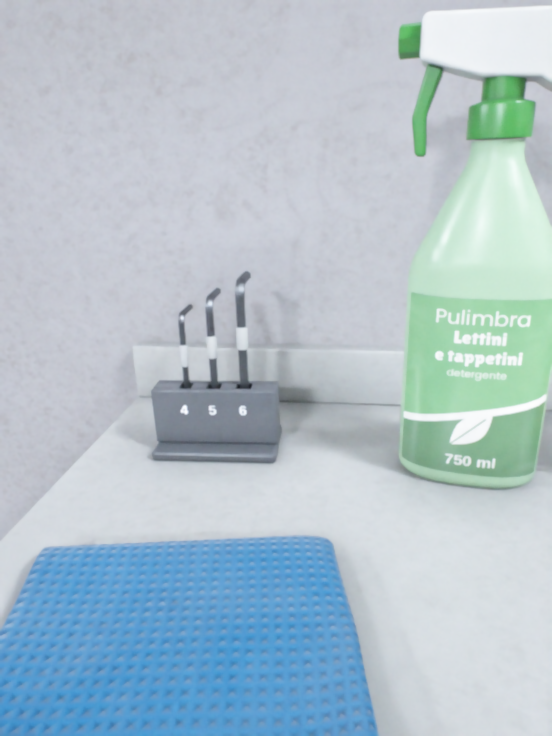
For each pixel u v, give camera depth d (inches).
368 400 18.27
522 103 10.80
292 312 18.27
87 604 9.72
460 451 13.19
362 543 11.72
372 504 13.03
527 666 8.76
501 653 9.01
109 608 9.62
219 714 7.69
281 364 18.29
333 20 15.04
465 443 13.08
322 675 8.17
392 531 12.06
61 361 20.36
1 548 11.96
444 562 11.08
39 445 21.94
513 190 11.27
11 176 18.08
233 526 12.42
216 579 10.19
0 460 22.54
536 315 11.70
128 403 20.57
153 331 19.32
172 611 9.50
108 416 20.92
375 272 17.36
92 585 10.13
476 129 11.29
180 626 9.19
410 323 12.92
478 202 11.46
